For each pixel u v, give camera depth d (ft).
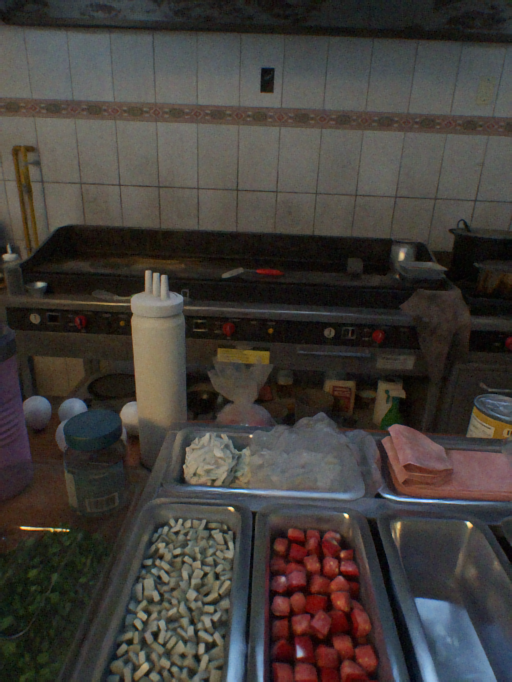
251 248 7.357
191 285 5.751
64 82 6.870
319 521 1.265
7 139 7.199
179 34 6.586
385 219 7.453
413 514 1.272
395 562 1.112
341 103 6.845
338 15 6.412
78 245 7.438
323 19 6.436
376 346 5.809
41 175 7.390
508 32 6.413
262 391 7.976
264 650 0.899
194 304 5.641
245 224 7.563
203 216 7.538
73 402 2.248
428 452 1.444
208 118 6.986
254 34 6.553
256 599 1.002
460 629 1.171
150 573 1.090
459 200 7.304
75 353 5.986
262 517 1.238
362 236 7.569
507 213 7.349
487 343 5.741
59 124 7.090
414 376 7.353
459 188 7.234
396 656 0.895
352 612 1.003
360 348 5.817
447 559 1.287
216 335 5.831
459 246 6.734
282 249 7.345
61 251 7.188
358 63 6.642
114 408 7.298
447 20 6.387
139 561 1.105
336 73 6.700
